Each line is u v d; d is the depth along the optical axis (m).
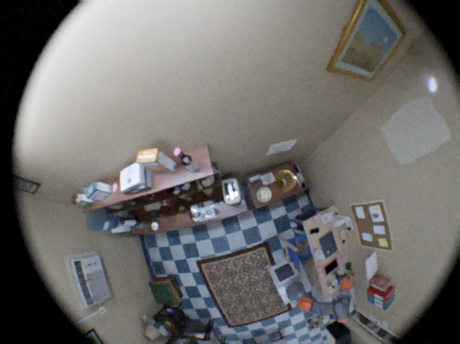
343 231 1.232
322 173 1.580
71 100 0.111
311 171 1.845
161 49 0.182
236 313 1.290
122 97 0.236
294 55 0.302
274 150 1.121
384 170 0.651
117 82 0.187
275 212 2.046
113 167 0.493
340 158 1.180
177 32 0.160
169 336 0.653
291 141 1.040
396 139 0.489
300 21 0.182
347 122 0.941
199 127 0.533
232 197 1.114
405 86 0.278
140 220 1.138
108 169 0.481
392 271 0.416
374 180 0.772
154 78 0.246
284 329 1.075
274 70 0.356
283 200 2.123
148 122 0.379
